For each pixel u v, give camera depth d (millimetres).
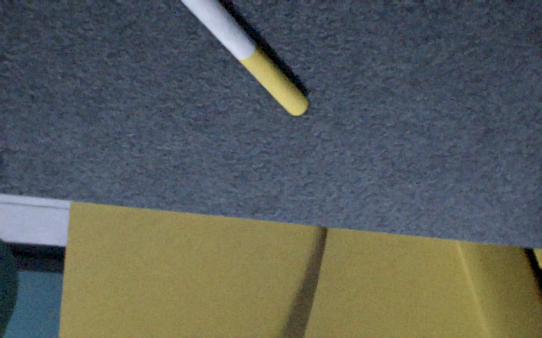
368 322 613
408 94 279
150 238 817
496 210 353
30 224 1627
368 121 289
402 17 248
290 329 666
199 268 758
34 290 1580
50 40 236
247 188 313
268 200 322
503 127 303
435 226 357
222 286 731
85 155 283
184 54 249
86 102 260
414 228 356
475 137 306
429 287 603
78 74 249
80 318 801
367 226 349
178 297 751
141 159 289
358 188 324
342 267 654
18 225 1624
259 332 681
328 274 657
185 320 730
